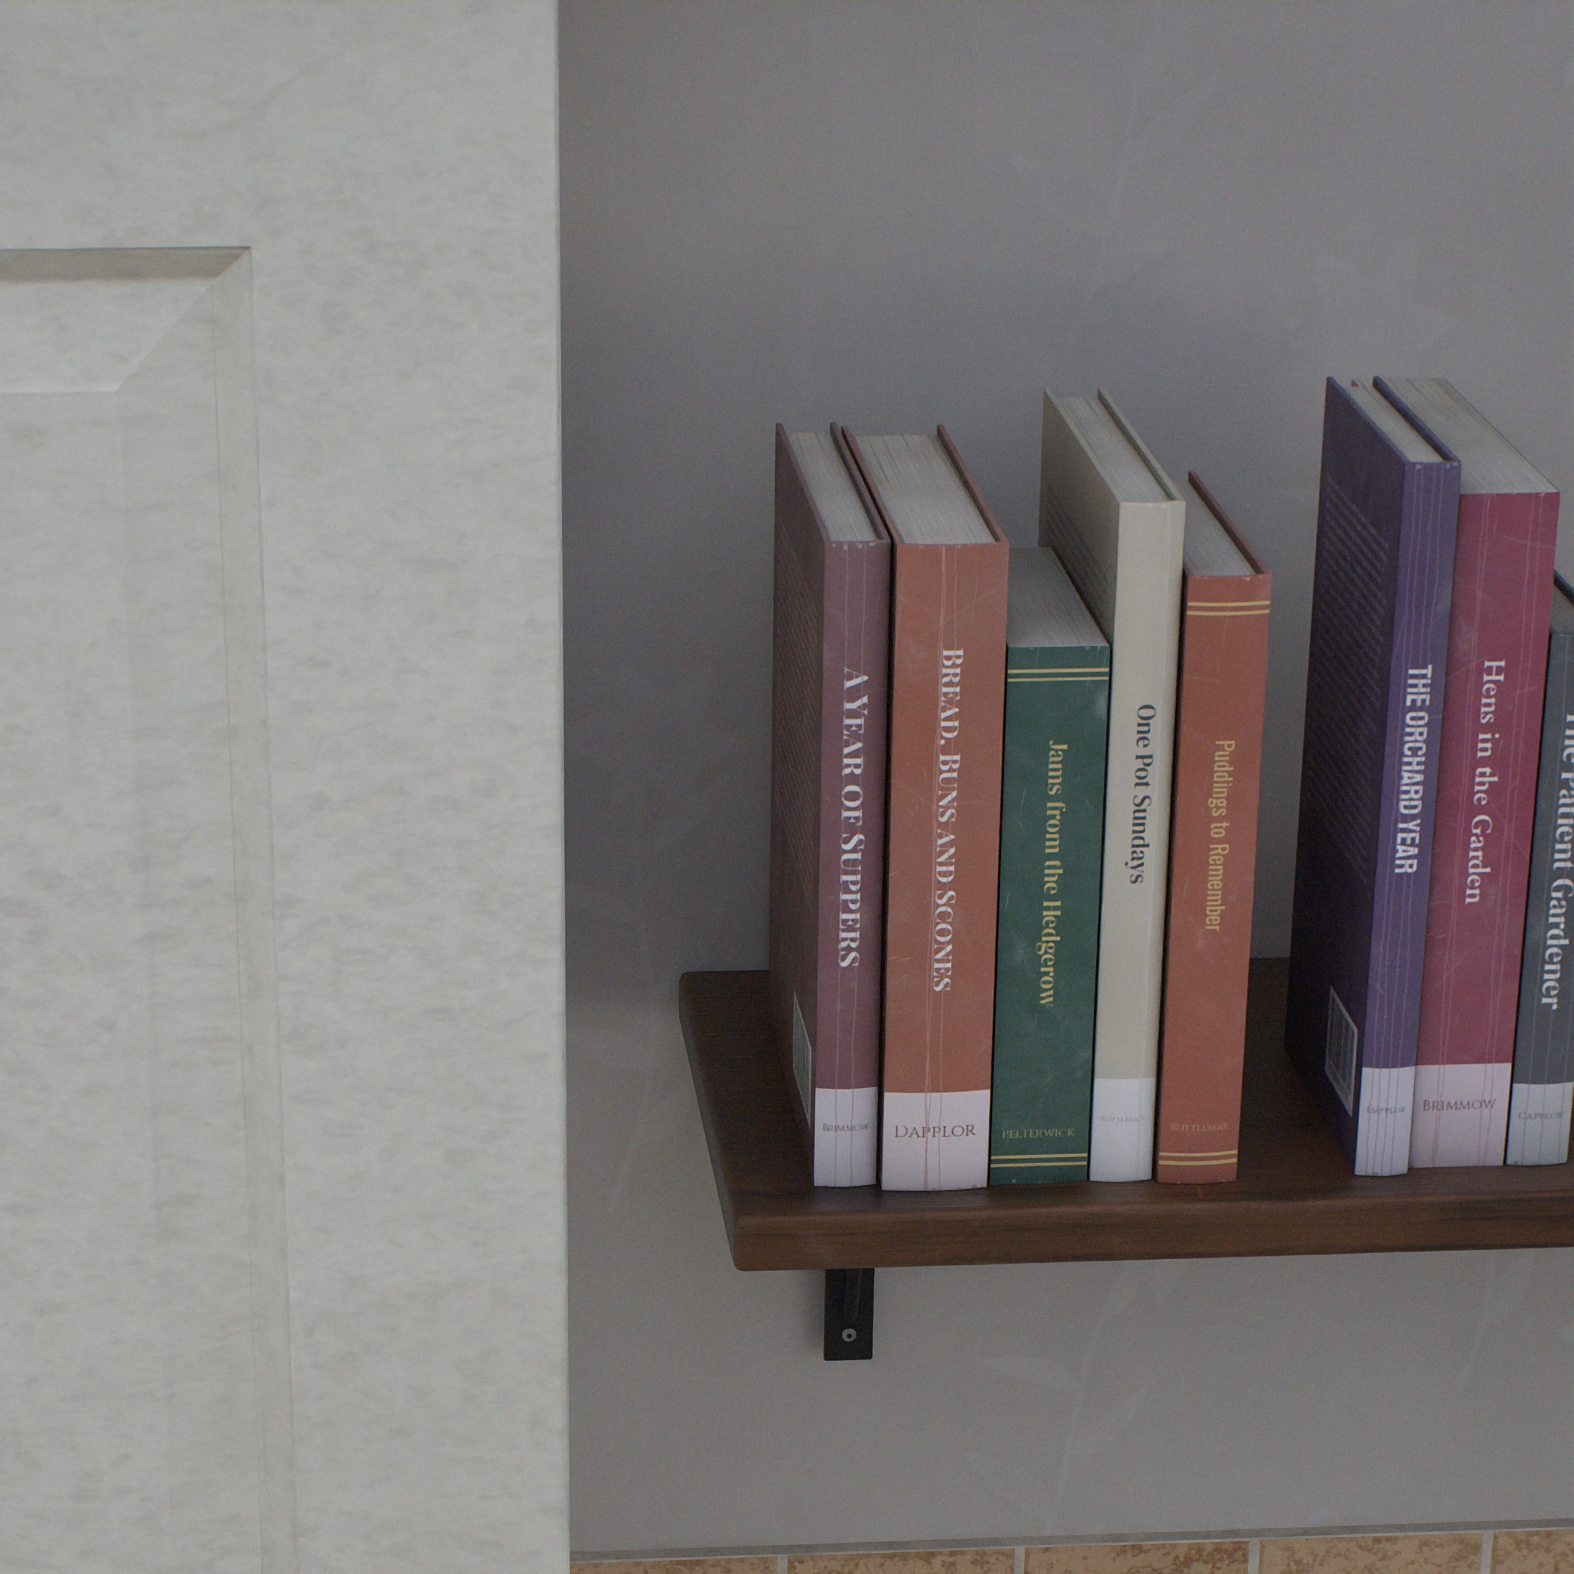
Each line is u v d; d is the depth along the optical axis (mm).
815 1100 1539
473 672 1364
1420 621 1480
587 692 1709
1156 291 1663
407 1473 1474
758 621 1703
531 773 1378
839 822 1496
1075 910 1515
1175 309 1667
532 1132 1428
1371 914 1526
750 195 1637
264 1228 1441
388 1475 1474
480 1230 1440
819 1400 1842
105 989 1396
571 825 1731
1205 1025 1530
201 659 1362
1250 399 1683
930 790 1489
